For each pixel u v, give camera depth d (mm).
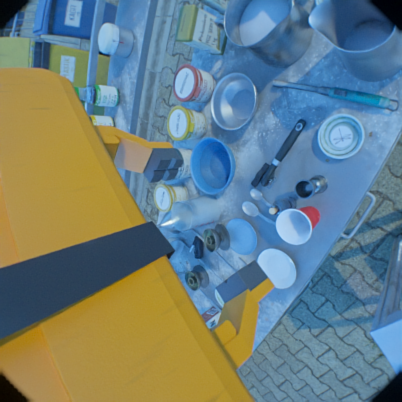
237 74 580
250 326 78
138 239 68
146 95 2306
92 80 559
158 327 56
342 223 511
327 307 1348
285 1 412
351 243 1199
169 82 2018
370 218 1112
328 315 1349
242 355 69
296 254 607
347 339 1275
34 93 90
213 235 720
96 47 522
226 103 666
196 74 627
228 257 787
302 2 471
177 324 59
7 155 66
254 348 771
